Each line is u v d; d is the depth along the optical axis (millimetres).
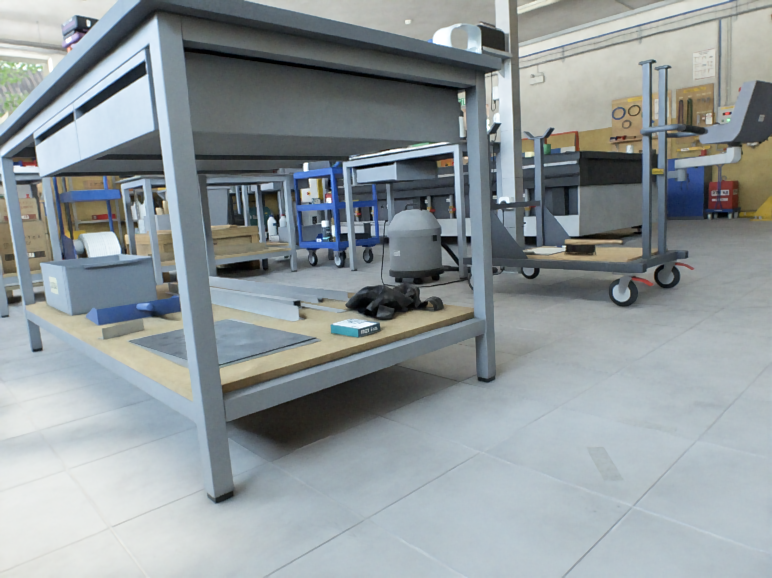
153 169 1727
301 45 1003
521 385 1449
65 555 823
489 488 945
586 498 892
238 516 906
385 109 1235
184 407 986
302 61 1031
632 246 4697
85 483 1051
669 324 1977
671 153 8146
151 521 906
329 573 750
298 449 1150
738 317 2009
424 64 1230
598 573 713
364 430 1226
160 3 799
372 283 3495
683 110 7913
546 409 1276
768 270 3006
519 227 3513
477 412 1286
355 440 1176
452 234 5722
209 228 2667
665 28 7928
